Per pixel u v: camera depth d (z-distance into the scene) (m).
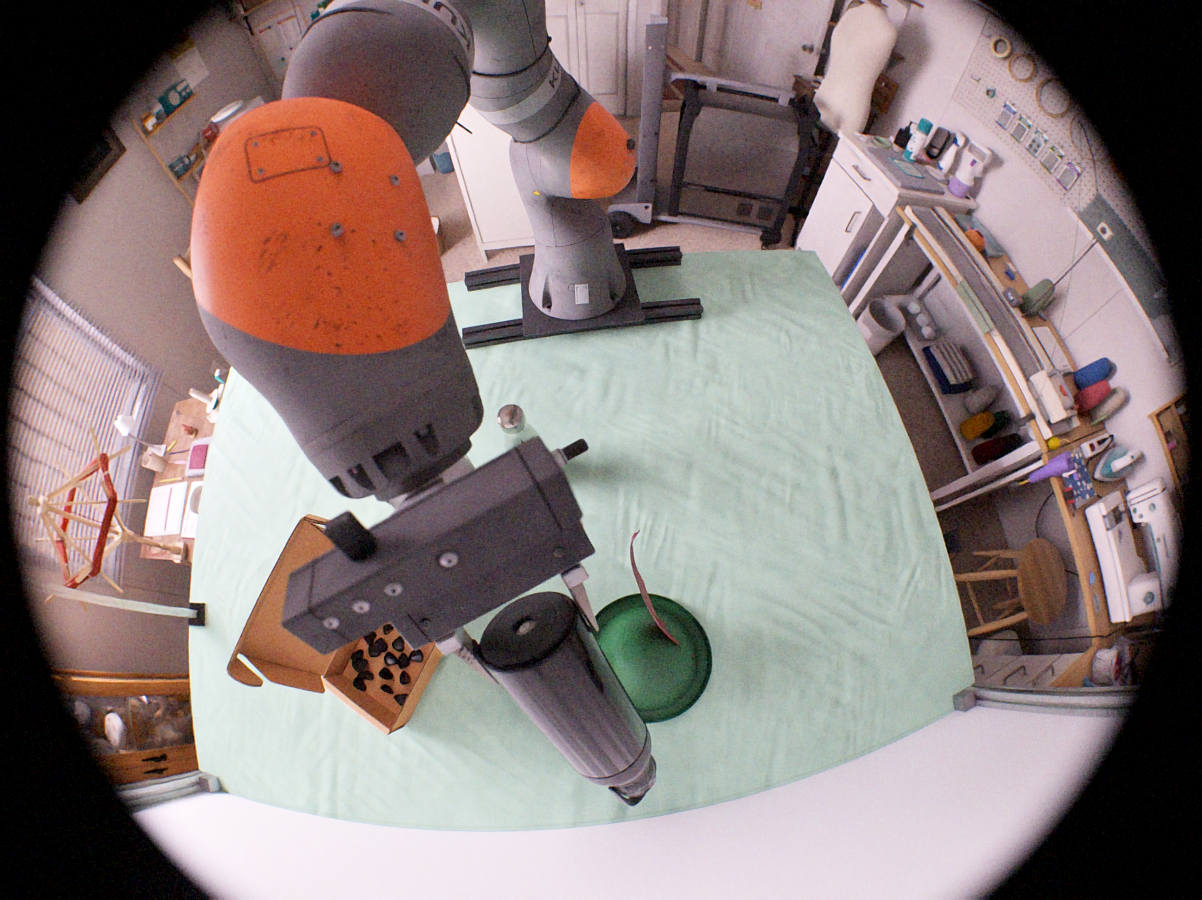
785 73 2.071
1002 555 1.249
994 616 1.330
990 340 1.025
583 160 0.554
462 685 0.681
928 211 1.211
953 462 1.625
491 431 0.878
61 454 0.704
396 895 0.347
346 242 0.136
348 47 0.152
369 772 0.605
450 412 0.183
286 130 0.112
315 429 0.157
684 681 0.632
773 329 0.975
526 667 0.219
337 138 0.127
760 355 0.944
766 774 0.602
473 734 0.645
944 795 0.362
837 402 0.893
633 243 2.157
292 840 0.435
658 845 0.482
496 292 1.034
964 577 1.270
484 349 0.962
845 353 0.948
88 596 0.409
